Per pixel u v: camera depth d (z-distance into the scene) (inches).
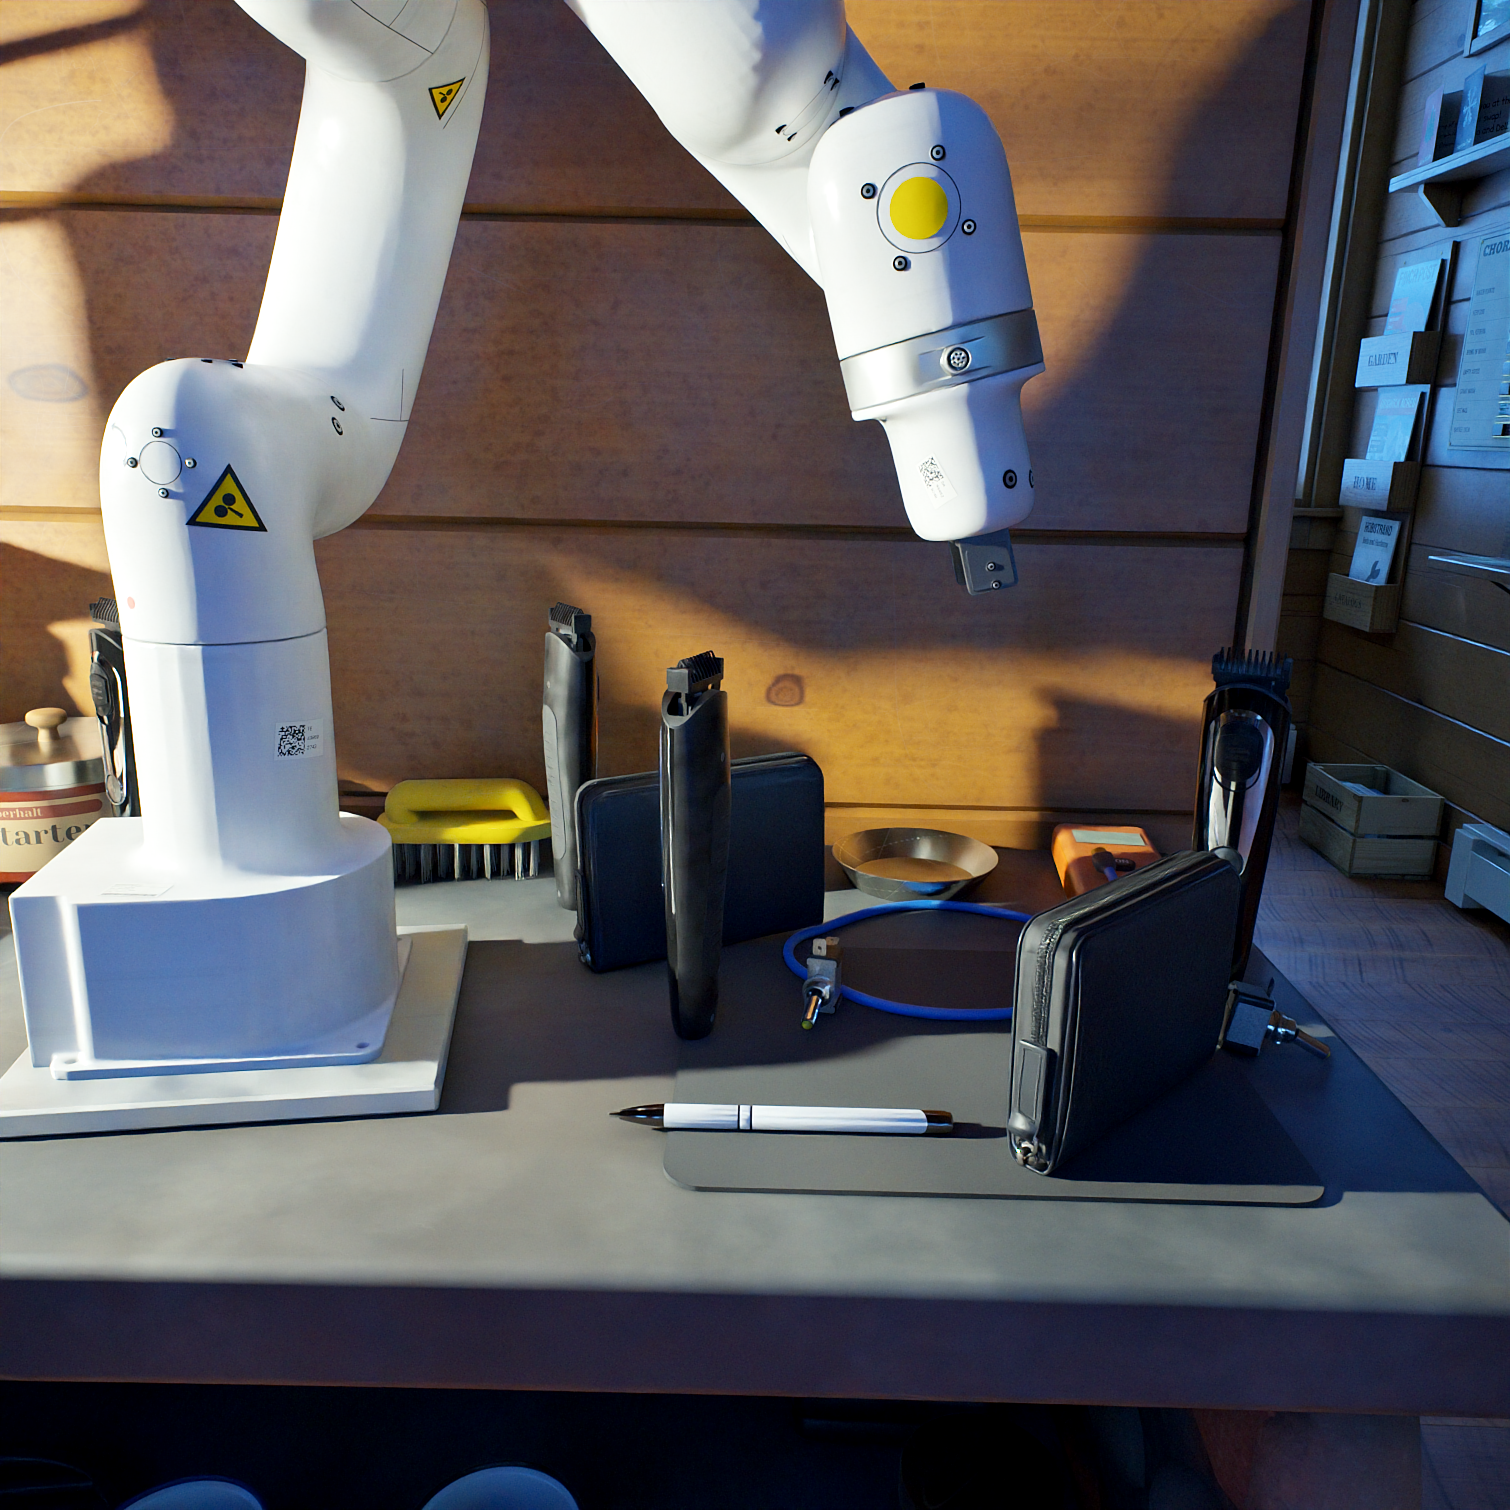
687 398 31.17
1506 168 108.87
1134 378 30.93
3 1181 18.30
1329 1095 21.44
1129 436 31.28
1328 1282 16.73
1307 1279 16.76
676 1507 28.71
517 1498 25.99
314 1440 30.39
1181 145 29.57
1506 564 95.57
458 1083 21.20
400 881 30.37
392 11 18.45
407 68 20.32
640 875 25.10
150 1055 20.34
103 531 32.18
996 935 27.88
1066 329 30.66
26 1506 28.48
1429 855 115.43
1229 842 23.94
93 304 30.77
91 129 29.76
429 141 22.43
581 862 25.11
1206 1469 23.41
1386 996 91.67
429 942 25.68
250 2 17.78
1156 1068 20.17
